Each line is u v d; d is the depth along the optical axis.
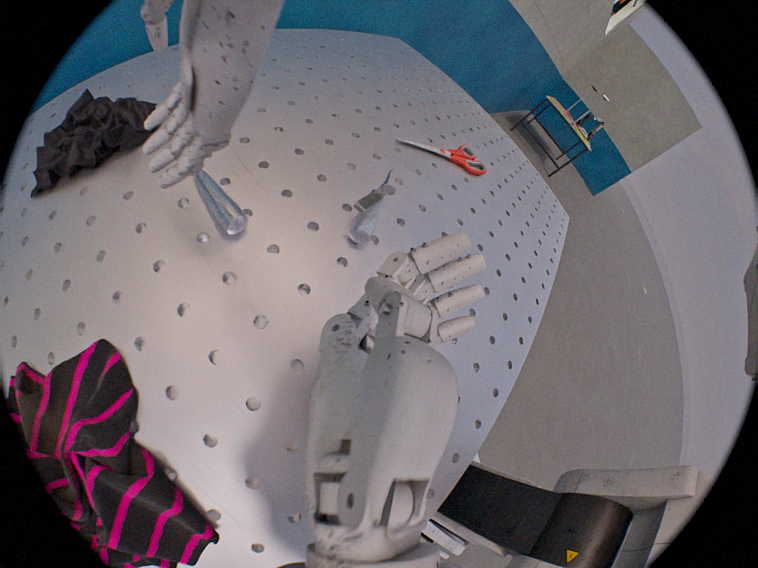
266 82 0.306
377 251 0.287
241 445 0.167
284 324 0.218
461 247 0.121
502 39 1.113
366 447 0.051
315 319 0.232
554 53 1.804
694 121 1.760
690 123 1.870
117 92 0.183
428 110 0.472
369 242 0.287
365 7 0.520
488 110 2.627
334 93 0.359
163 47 0.081
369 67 0.449
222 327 0.193
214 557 0.110
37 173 0.100
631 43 1.857
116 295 0.156
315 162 0.292
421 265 0.125
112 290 0.151
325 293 0.245
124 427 0.112
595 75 2.955
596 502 0.177
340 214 0.282
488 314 0.335
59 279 0.120
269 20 0.052
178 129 0.119
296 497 0.168
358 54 0.459
